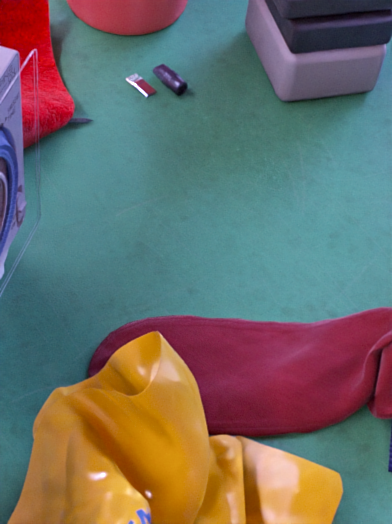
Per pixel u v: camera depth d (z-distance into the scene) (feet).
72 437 1.340
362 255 1.787
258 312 1.687
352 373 1.590
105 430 1.397
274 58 1.982
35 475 1.381
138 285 1.699
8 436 1.502
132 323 1.642
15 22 1.994
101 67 2.029
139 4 2.015
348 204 1.860
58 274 1.697
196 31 2.128
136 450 1.380
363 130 1.987
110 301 1.672
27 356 1.591
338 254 1.783
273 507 1.409
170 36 2.109
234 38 2.125
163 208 1.811
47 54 2.010
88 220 1.777
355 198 1.871
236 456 1.420
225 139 1.935
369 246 1.801
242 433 1.536
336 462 1.527
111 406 1.378
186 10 2.168
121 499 1.241
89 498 1.270
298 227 1.813
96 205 1.800
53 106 1.881
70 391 1.466
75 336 1.623
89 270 1.708
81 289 1.682
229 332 1.646
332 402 1.560
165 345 1.333
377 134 1.984
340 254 1.783
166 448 1.333
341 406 1.556
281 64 1.950
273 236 1.794
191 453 1.327
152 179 1.852
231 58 2.084
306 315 1.693
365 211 1.853
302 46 1.898
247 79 2.048
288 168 1.903
